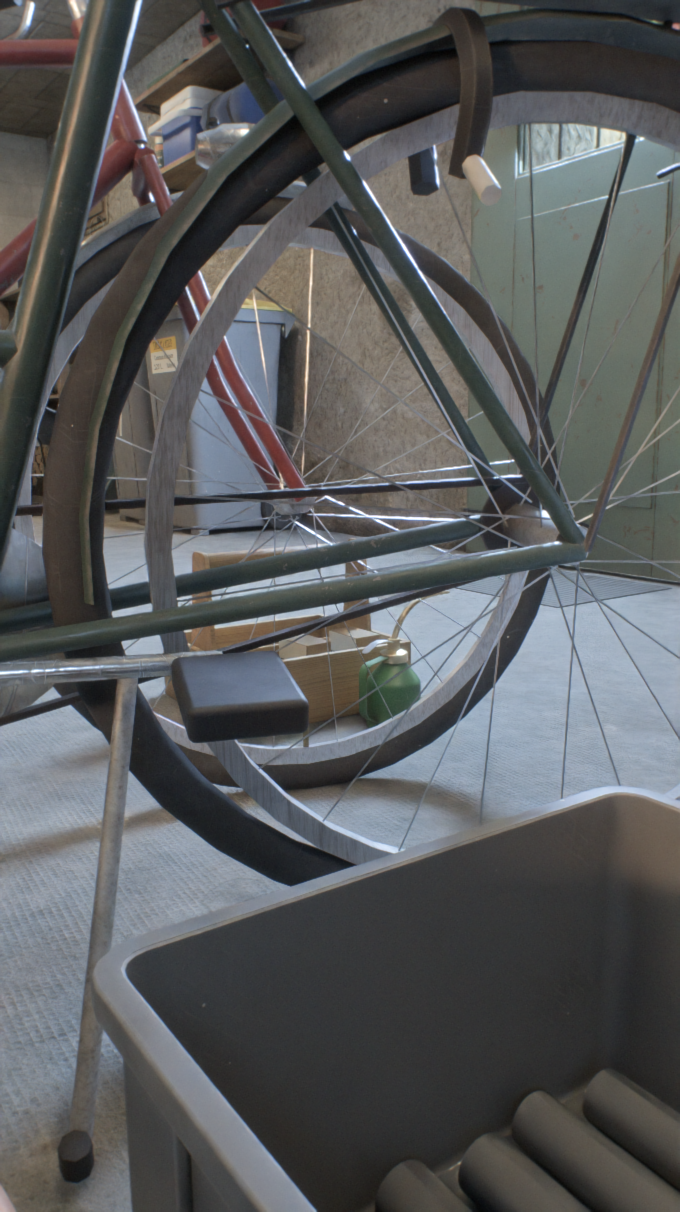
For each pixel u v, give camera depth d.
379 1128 0.510
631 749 1.251
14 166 6.082
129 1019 0.363
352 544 0.755
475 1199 0.503
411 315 3.319
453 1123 0.544
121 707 0.628
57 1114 0.594
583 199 2.616
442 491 3.303
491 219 2.913
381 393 3.539
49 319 0.596
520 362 1.152
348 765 1.130
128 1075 0.396
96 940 0.576
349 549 0.753
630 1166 0.499
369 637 1.447
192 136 3.991
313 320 3.846
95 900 0.586
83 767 1.205
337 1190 0.500
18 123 5.852
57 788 1.135
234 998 0.443
